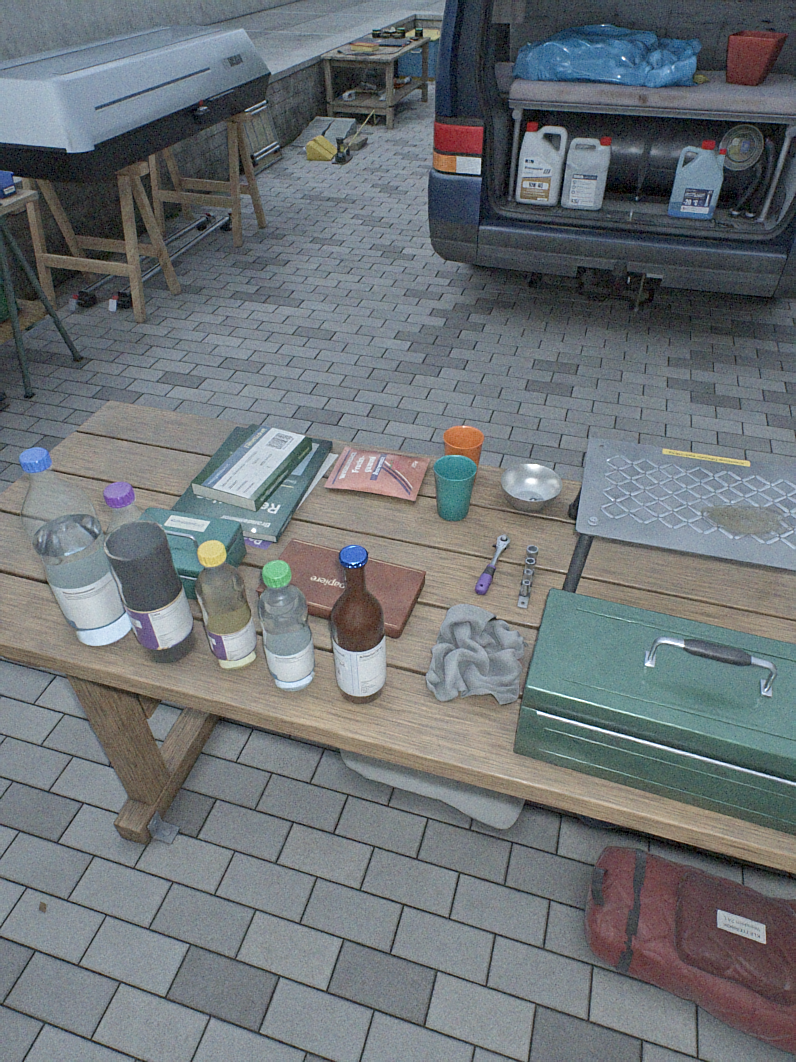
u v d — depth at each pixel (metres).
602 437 2.841
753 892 1.441
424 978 1.417
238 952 1.459
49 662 1.058
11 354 3.371
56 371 3.250
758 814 0.835
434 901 1.526
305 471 1.353
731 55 2.928
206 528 1.151
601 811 0.882
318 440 1.431
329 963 1.437
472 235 3.276
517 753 0.920
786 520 0.994
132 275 3.515
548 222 3.198
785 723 0.789
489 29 2.896
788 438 2.833
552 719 0.850
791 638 1.066
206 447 1.442
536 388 3.128
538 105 3.067
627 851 1.504
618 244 3.104
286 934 1.478
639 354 3.360
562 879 1.559
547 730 0.865
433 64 8.282
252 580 1.159
